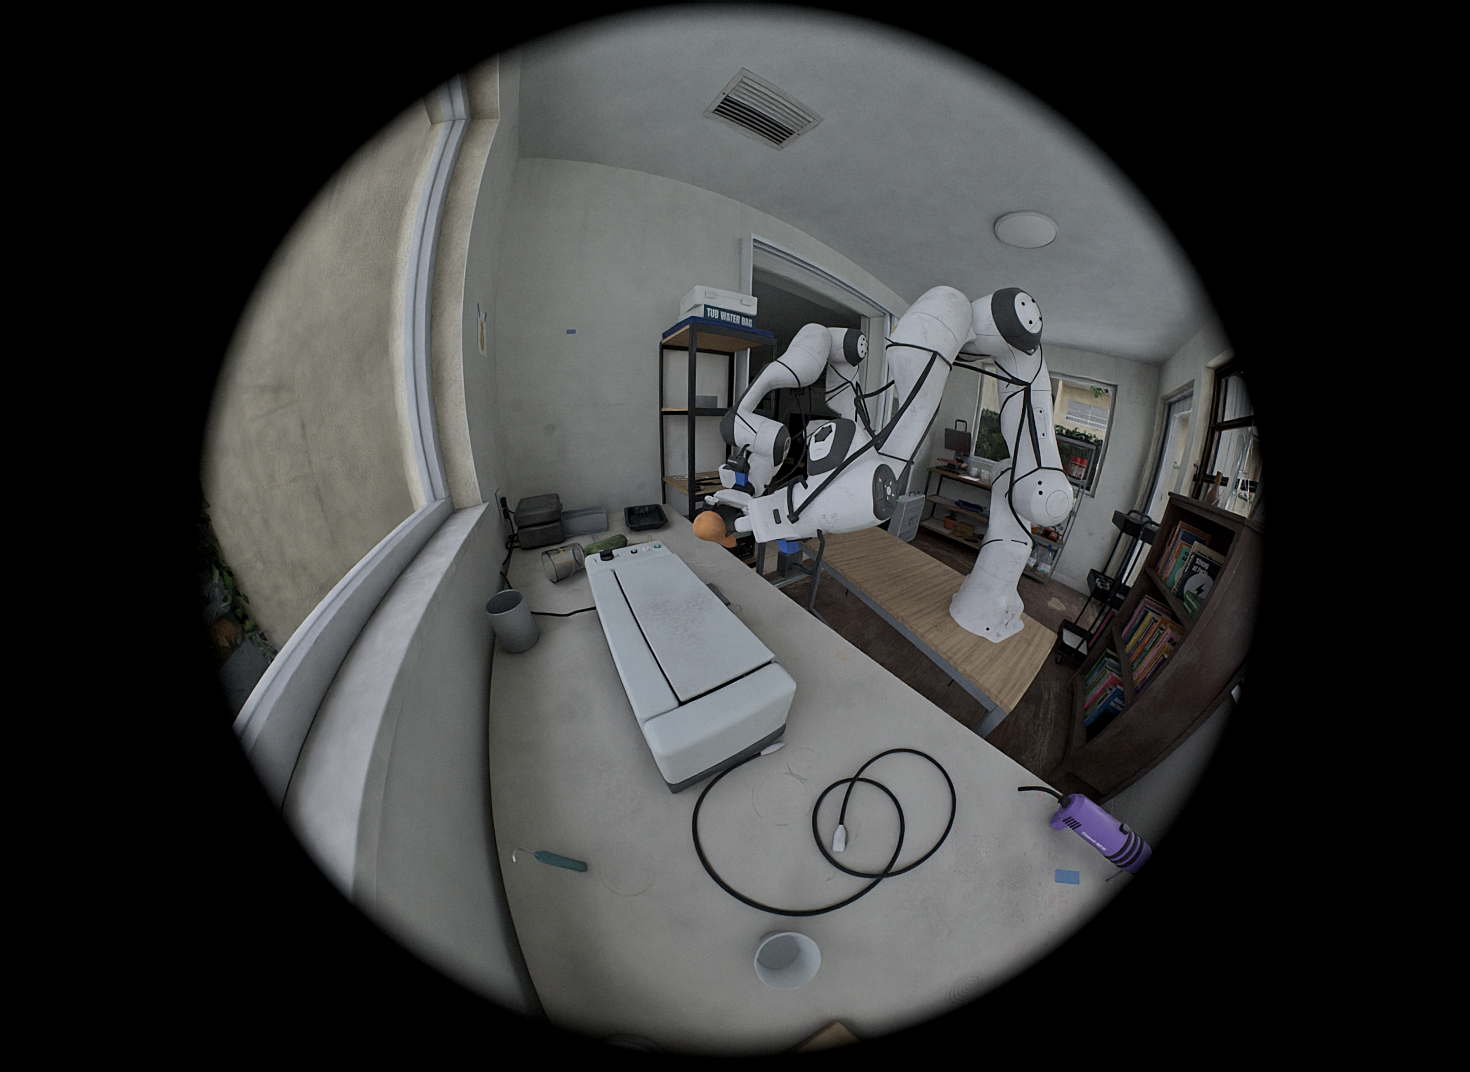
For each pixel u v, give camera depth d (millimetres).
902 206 720
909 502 2354
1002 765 223
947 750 273
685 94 269
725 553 828
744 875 166
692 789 260
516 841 155
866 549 869
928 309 295
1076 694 696
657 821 219
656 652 313
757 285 2168
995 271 921
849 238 1115
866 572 739
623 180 635
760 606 608
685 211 830
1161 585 361
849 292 1456
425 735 160
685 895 143
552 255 684
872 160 493
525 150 350
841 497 331
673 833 207
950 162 360
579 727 319
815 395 4311
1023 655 399
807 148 504
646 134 433
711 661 306
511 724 295
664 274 942
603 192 632
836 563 784
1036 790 156
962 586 559
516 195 473
